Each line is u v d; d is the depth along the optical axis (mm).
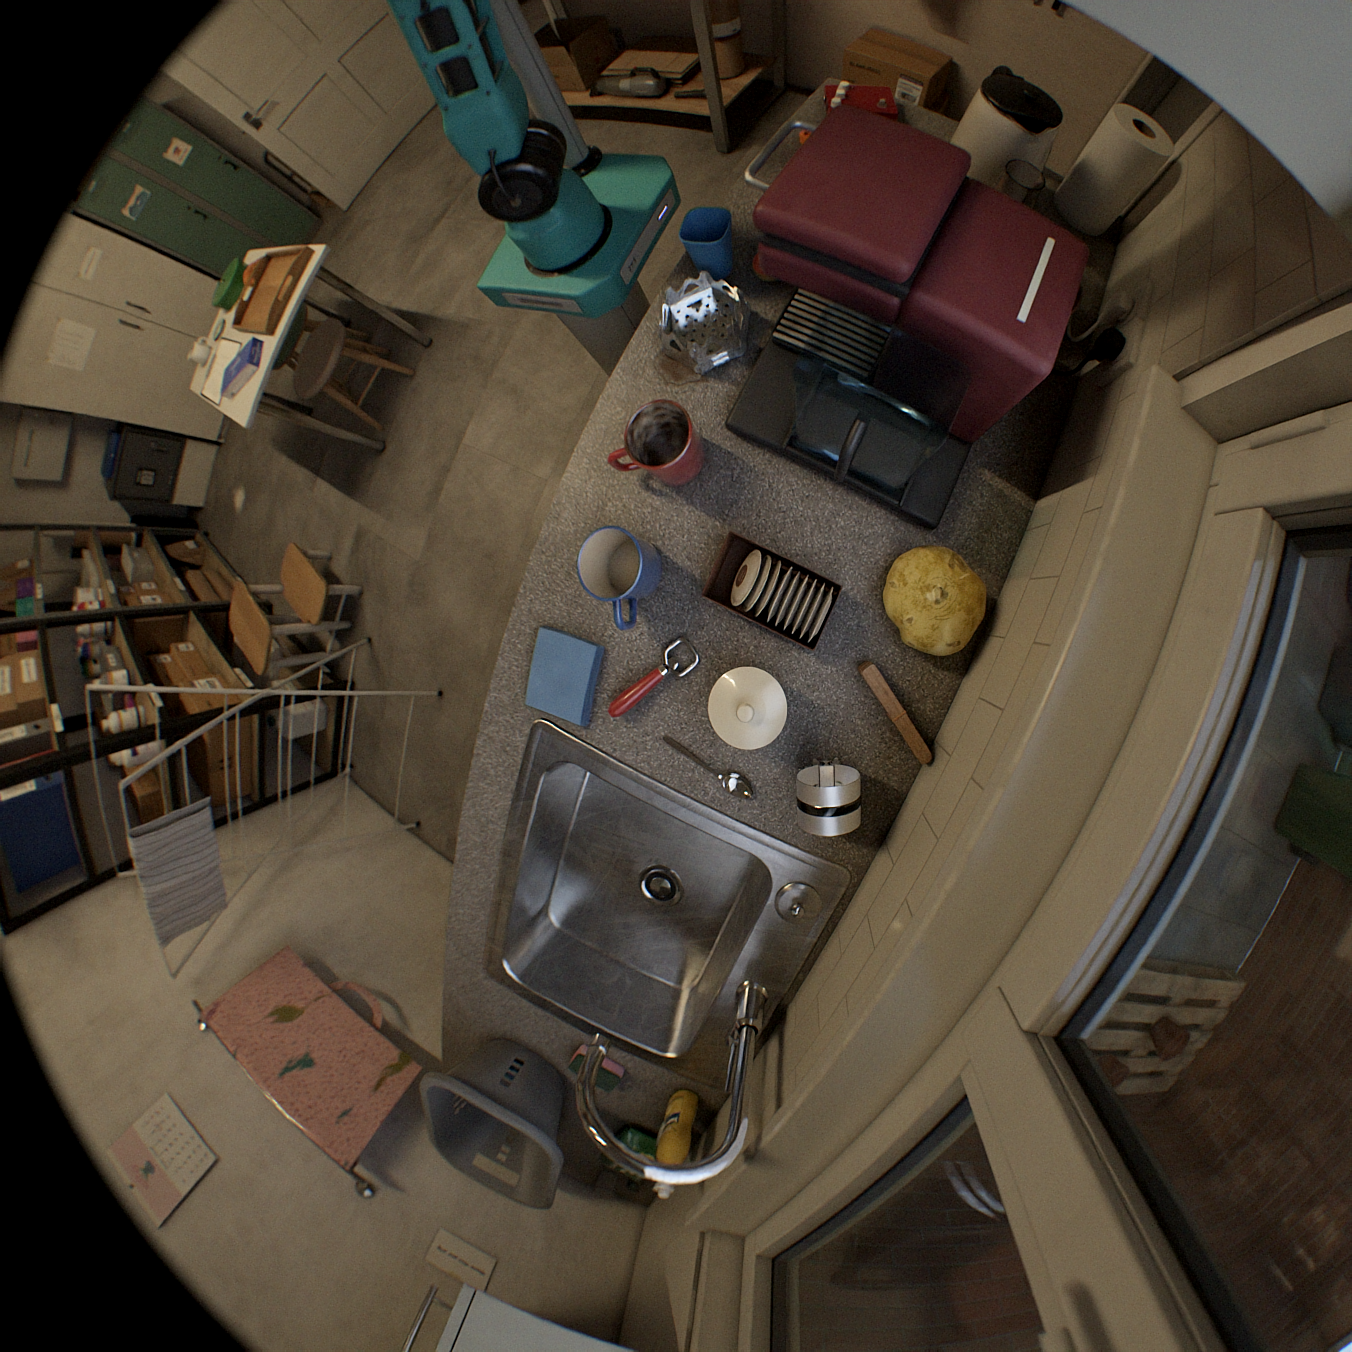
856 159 296
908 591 545
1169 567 354
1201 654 284
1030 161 411
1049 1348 60
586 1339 193
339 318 1231
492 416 1419
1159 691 318
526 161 340
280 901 832
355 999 802
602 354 847
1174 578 355
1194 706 275
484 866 648
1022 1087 251
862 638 625
